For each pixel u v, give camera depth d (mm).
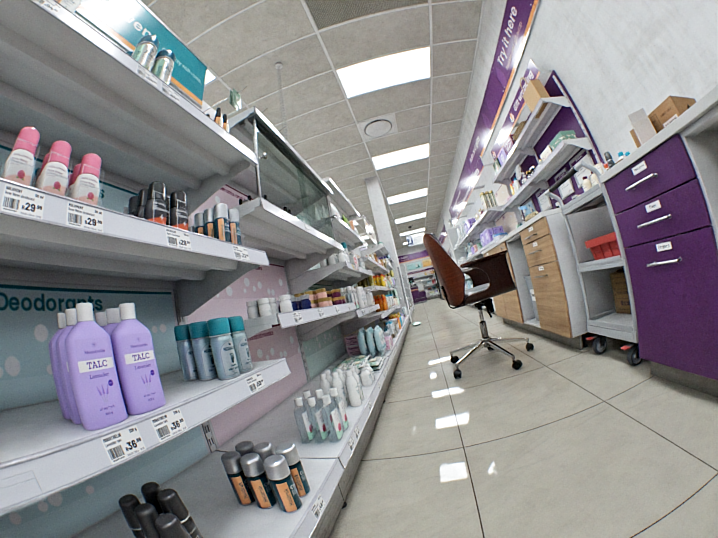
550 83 1557
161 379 560
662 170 479
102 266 421
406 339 3611
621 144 1105
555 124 1738
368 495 662
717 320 326
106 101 334
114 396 242
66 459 128
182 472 560
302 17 1864
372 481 737
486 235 3577
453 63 2788
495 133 3084
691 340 433
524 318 2152
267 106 3026
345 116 3636
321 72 2680
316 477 554
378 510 581
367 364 1384
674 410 420
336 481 572
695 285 419
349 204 2223
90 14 275
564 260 1366
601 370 948
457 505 528
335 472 592
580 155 1558
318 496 477
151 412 287
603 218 1319
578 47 1070
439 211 9740
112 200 578
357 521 544
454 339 2823
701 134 334
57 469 111
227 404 428
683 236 451
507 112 2535
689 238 427
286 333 1499
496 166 2988
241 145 692
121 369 276
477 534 401
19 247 224
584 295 1221
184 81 732
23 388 230
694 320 424
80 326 227
